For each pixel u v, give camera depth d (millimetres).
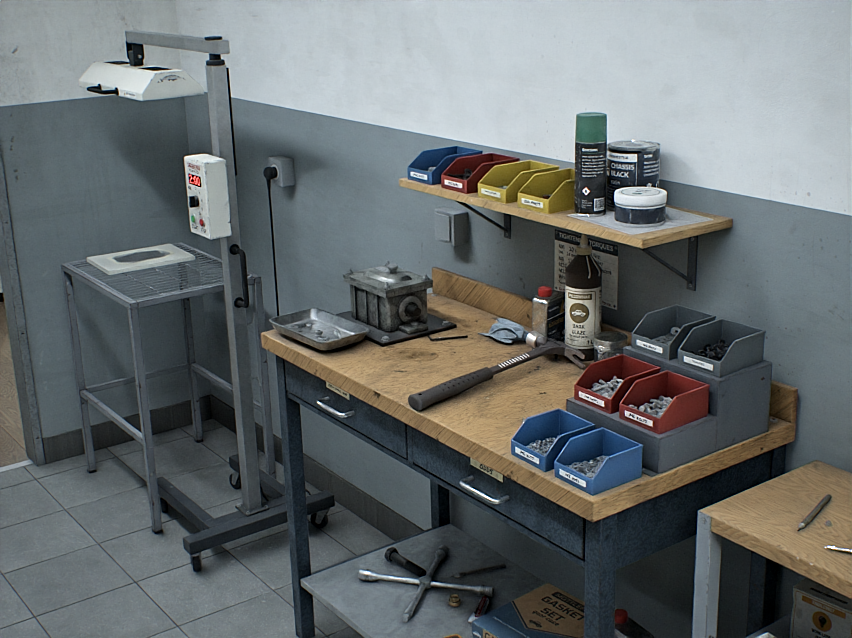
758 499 2108
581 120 2316
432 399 2394
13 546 3724
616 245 2608
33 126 4003
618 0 2457
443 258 3166
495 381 2537
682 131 2387
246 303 3378
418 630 2847
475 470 2309
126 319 4369
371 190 3390
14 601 3409
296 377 2859
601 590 2071
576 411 2227
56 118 4042
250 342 4266
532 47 2703
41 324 4183
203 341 4581
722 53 2265
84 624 3282
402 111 3181
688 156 2388
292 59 3604
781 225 2234
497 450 2197
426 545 3244
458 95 2966
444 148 2834
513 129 2818
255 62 3801
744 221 2305
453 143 3024
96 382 4358
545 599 2871
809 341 2237
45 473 4234
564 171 2533
